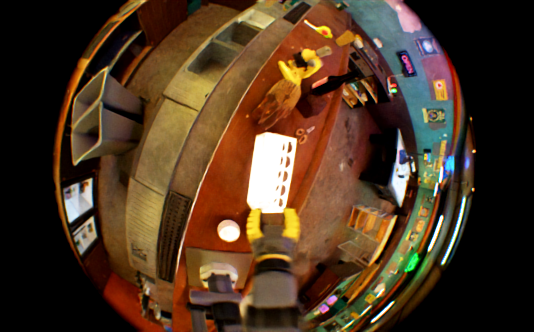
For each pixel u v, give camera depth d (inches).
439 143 44.02
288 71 17.71
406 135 79.56
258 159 16.59
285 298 2.99
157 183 22.42
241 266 18.47
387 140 72.55
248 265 18.90
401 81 43.12
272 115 12.81
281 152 15.49
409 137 77.85
